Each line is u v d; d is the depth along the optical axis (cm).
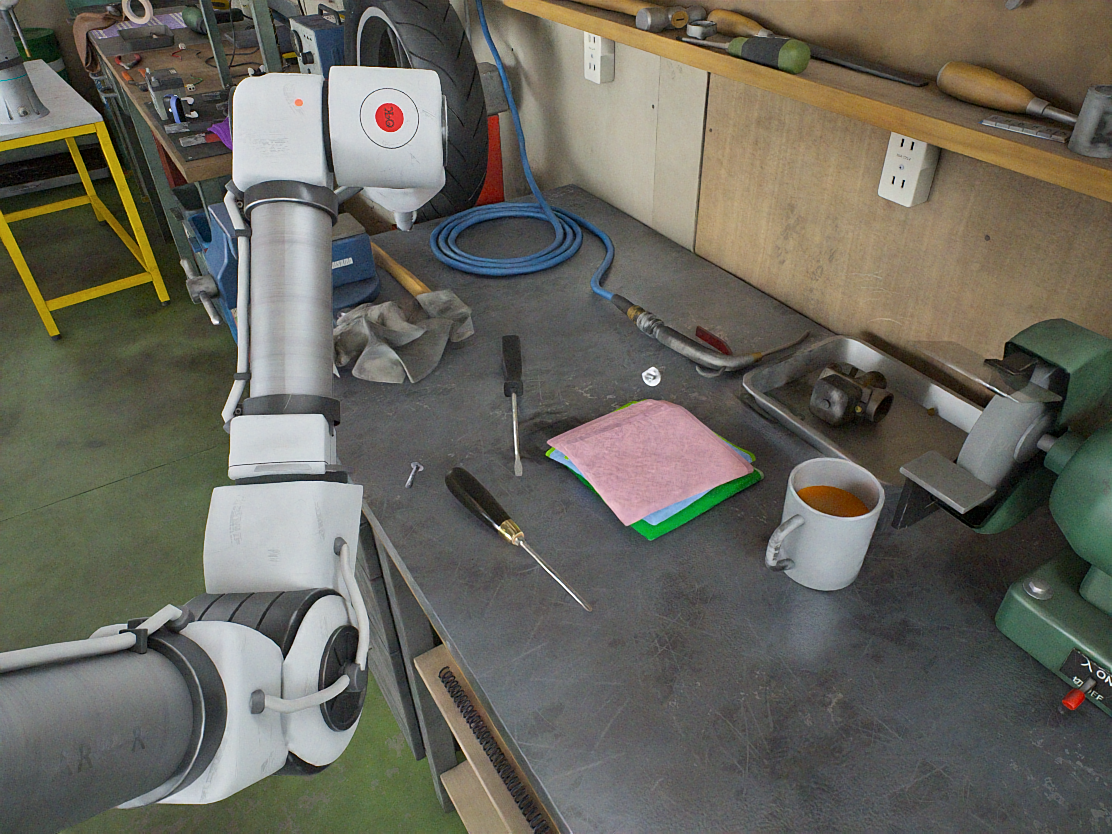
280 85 50.5
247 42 238.9
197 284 105.2
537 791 59.5
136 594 181.7
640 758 59.0
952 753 58.8
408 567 74.3
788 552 71.0
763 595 70.8
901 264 93.0
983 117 70.1
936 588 71.0
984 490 62.3
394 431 90.6
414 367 98.6
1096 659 59.8
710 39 95.2
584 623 68.8
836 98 75.6
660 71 117.0
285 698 39.8
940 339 91.9
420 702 119.1
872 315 99.3
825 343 97.7
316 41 188.8
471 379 98.5
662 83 117.6
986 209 81.8
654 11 96.5
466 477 80.0
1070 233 75.5
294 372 48.7
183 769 33.9
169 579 185.0
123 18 268.3
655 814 55.7
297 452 47.0
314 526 45.4
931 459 65.4
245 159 49.4
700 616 69.1
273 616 42.3
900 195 86.7
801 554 69.5
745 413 91.8
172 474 214.5
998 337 85.6
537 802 95.9
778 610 69.4
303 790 144.5
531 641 67.4
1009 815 55.1
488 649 66.9
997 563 73.1
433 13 126.7
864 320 100.6
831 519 65.4
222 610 43.4
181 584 183.7
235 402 49.4
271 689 38.8
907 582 71.6
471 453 87.2
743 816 55.4
